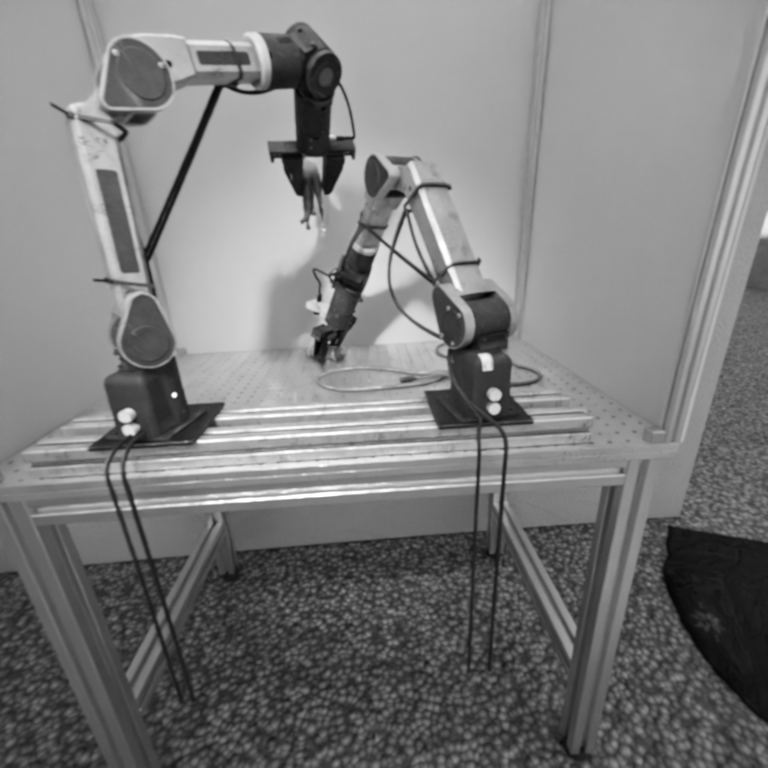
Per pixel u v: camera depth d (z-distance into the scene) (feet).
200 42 1.552
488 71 2.918
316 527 4.565
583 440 1.831
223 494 1.853
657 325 1.910
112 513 1.812
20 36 2.155
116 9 2.681
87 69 2.662
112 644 2.287
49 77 2.330
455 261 1.758
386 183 1.938
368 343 3.592
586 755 2.728
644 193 1.954
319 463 1.761
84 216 2.527
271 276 3.335
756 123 1.383
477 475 1.630
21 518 1.792
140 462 1.736
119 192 1.486
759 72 1.327
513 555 3.564
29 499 1.723
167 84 1.450
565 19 2.600
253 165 3.039
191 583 3.282
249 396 2.535
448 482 1.896
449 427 1.727
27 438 2.022
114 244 1.514
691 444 4.515
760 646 3.387
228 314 3.426
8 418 1.926
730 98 1.499
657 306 1.904
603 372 2.363
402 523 4.632
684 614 3.660
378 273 3.377
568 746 2.718
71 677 2.160
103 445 1.674
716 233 1.501
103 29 2.713
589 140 2.389
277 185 3.096
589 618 2.385
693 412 4.365
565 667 2.679
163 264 3.253
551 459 1.811
